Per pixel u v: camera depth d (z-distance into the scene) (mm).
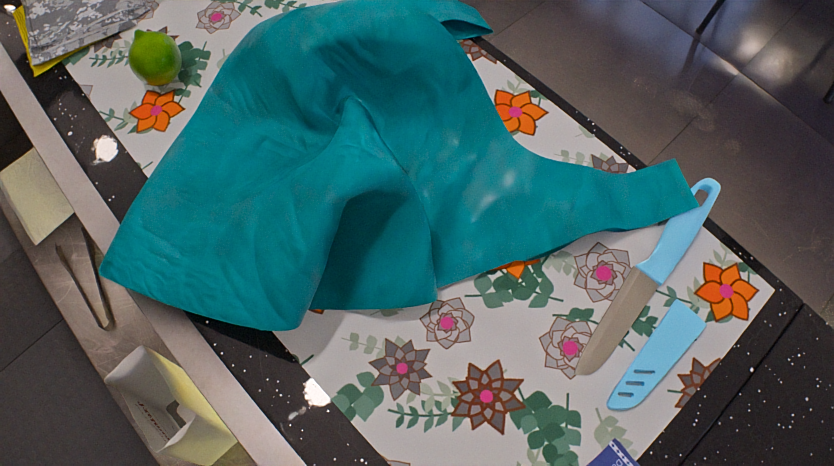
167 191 502
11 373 1386
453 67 500
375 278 455
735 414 427
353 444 428
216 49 591
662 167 509
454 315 467
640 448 419
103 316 978
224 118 549
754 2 1875
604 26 1822
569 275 479
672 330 450
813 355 444
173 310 512
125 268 484
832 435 415
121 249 491
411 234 443
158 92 570
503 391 441
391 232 450
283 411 439
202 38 599
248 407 476
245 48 543
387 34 492
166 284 464
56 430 1325
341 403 440
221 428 799
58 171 579
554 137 535
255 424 470
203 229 466
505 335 460
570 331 459
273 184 465
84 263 1021
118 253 491
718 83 1722
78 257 1026
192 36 601
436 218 497
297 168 478
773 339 451
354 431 432
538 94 556
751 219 1525
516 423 431
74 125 559
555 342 456
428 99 518
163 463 873
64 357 1405
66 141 551
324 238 409
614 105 1689
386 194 432
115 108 564
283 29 522
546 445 423
